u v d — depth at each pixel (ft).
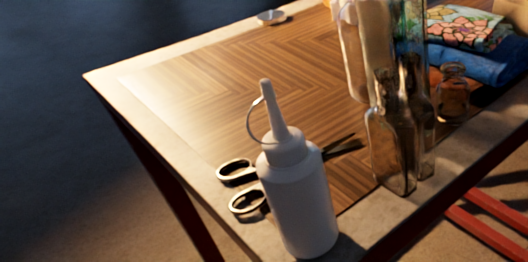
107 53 7.727
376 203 1.230
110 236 4.461
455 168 1.325
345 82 1.758
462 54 1.644
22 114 6.315
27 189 5.090
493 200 3.943
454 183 1.301
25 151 5.644
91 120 6.118
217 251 2.710
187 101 1.709
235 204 1.261
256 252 1.123
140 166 5.288
